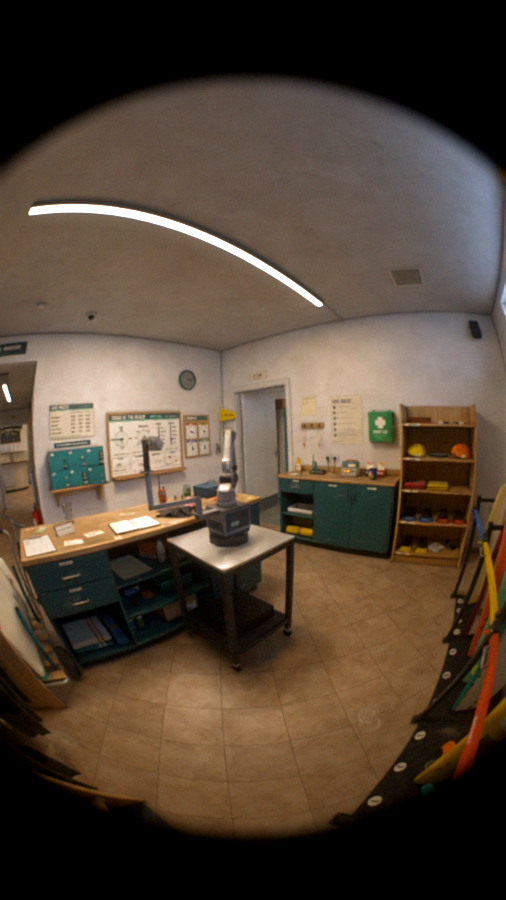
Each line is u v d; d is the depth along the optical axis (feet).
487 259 2.132
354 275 5.976
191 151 1.251
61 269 3.746
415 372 8.140
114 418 10.077
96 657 3.458
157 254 4.732
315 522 10.163
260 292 7.629
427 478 8.263
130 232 3.477
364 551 9.047
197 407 13.548
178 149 1.109
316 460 11.488
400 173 1.055
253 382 13.299
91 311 6.878
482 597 2.982
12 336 5.709
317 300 7.783
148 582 5.949
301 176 2.124
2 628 1.527
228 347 13.943
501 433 5.830
